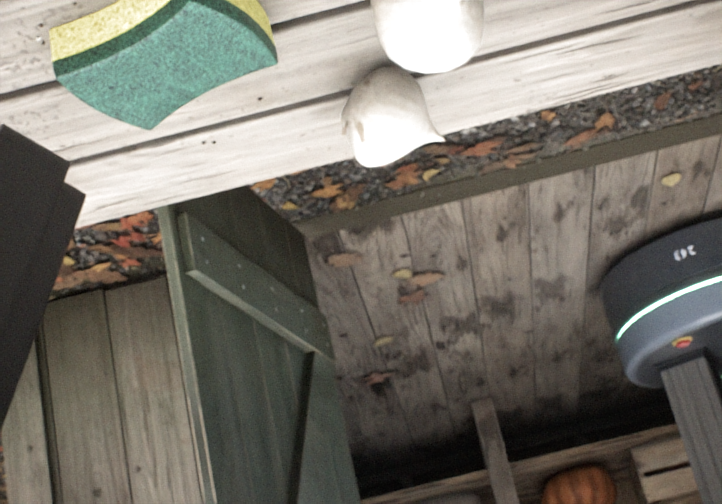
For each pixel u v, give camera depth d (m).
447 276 3.046
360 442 4.082
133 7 0.596
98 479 2.535
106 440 2.564
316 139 0.753
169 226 2.010
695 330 2.945
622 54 0.740
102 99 0.623
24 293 0.079
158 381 2.599
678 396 3.074
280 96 0.704
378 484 4.425
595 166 2.690
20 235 0.081
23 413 2.591
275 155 0.760
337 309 3.082
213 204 2.214
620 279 3.094
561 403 4.163
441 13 0.595
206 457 1.857
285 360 2.285
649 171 2.765
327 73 0.694
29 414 2.588
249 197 2.400
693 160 2.764
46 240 0.084
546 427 4.376
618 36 0.722
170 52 0.600
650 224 3.022
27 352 0.076
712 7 0.716
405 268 2.951
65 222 0.086
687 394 3.066
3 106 0.659
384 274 2.957
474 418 4.110
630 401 4.306
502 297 3.236
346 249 2.795
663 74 0.770
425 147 2.463
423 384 3.706
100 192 0.756
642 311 3.033
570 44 0.719
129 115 0.640
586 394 4.128
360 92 0.679
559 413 4.259
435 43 0.602
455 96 0.743
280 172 0.779
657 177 2.801
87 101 0.622
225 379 2.006
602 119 2.515
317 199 2.582
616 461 4.040
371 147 0.680
